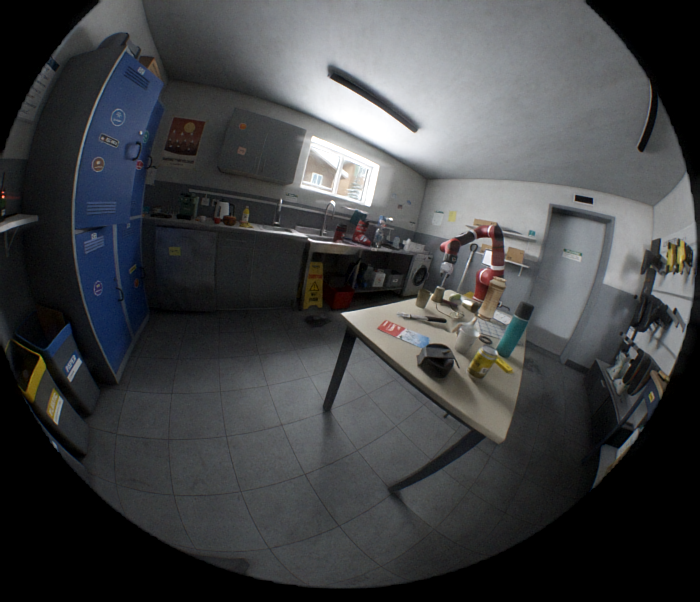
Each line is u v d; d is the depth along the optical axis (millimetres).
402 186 3115
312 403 859
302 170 2126
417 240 3590
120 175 467
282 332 1502
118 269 627
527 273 1850
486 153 1711
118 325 566
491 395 325
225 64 947
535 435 435
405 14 454
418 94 1179
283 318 1728
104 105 220
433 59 749
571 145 765
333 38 737
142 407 394
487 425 231
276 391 884
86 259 356
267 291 1715
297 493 316
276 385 930
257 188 1908
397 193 3091
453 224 2945
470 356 520
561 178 1295
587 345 907
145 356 692
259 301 1758
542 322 1663
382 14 488
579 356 957
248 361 1058
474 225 2376
